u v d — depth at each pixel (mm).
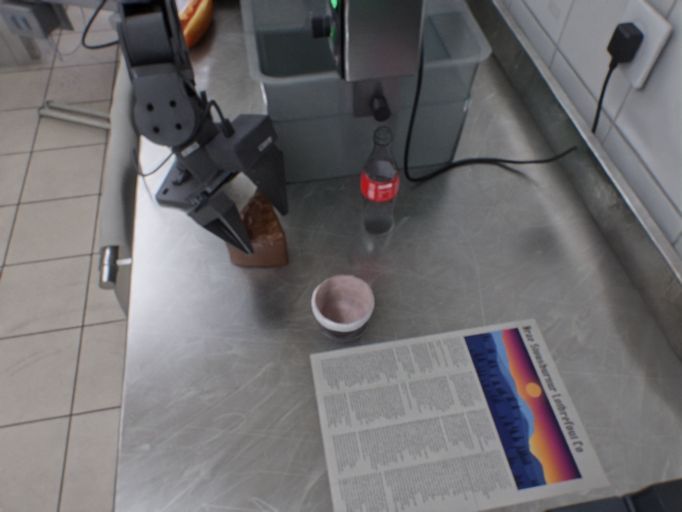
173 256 753
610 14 746
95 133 2272
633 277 716
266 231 694
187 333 680
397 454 588
